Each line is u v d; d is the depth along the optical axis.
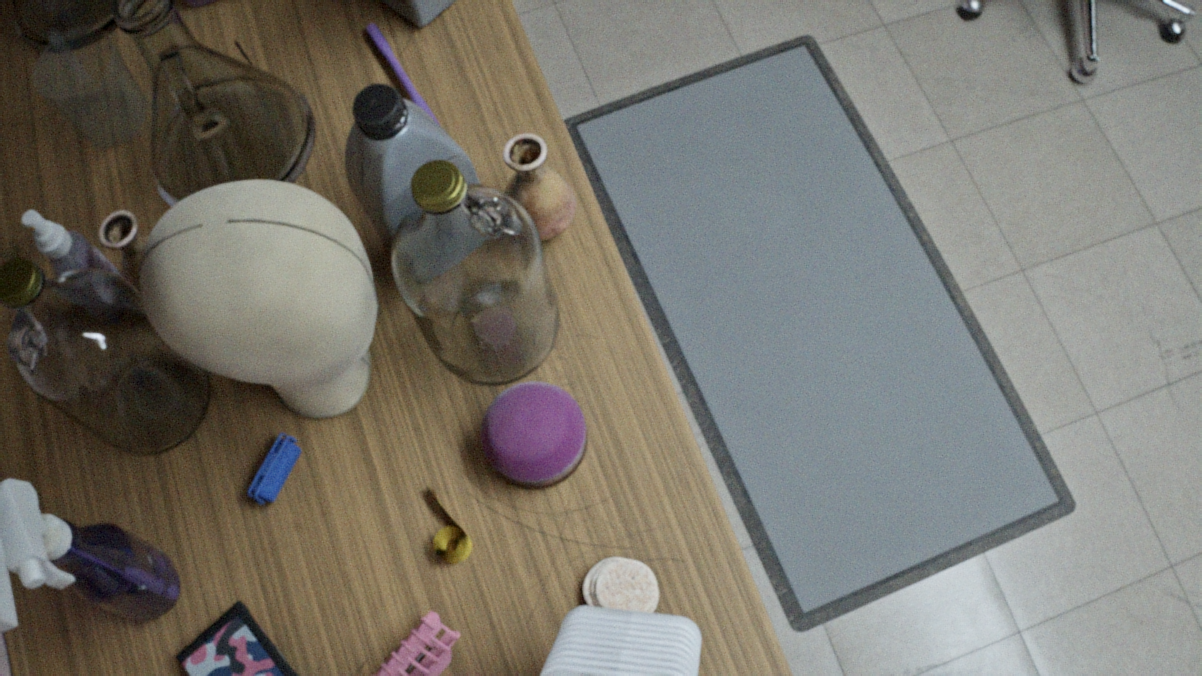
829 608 1.880
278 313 0.827
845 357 2.006
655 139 2.146
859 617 1.880
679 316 2.038
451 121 1.155
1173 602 1.869
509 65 1.173
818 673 1.856
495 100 1.161
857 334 2.018
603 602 0.984
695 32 2.226
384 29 1.194
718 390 1.995
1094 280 2.045
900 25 2.220
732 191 2.108
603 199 2.114
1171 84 2.170
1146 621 1.862
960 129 2.145
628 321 1.083
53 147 1.169
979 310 2.033
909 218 2.084
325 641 1.003
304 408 1.045
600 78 2.200
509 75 1.170
